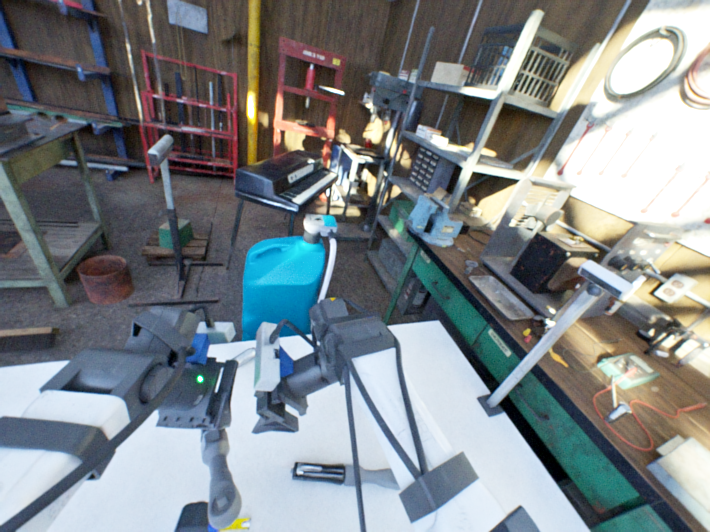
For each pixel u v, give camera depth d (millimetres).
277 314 1510
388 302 2314
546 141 1525
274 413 365
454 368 932
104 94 2854
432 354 962
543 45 1554
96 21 2563
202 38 2898
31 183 2541
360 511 304
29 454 193
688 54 1025
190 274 2044
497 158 1835
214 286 2000
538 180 1083
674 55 1038
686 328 940
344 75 3506
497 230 1220
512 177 1605
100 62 2713
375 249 3027
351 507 564
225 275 2123
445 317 1460
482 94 1382
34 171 1417
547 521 624
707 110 982
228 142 3429
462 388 872
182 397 364
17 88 2691
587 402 744
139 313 1668
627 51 1175
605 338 1024
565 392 758
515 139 1712
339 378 339
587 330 1040
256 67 3009
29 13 2455
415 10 2726
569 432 795
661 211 1089
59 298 1547
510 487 665
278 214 3181
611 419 688
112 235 2203
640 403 788
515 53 1210
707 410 829
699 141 999
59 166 2922
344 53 3370
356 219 3579
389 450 268
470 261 1267
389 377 299
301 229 3012
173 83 3033
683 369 975
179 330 358
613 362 857
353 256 2797
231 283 2066
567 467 799
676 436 681
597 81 1312
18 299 1561
